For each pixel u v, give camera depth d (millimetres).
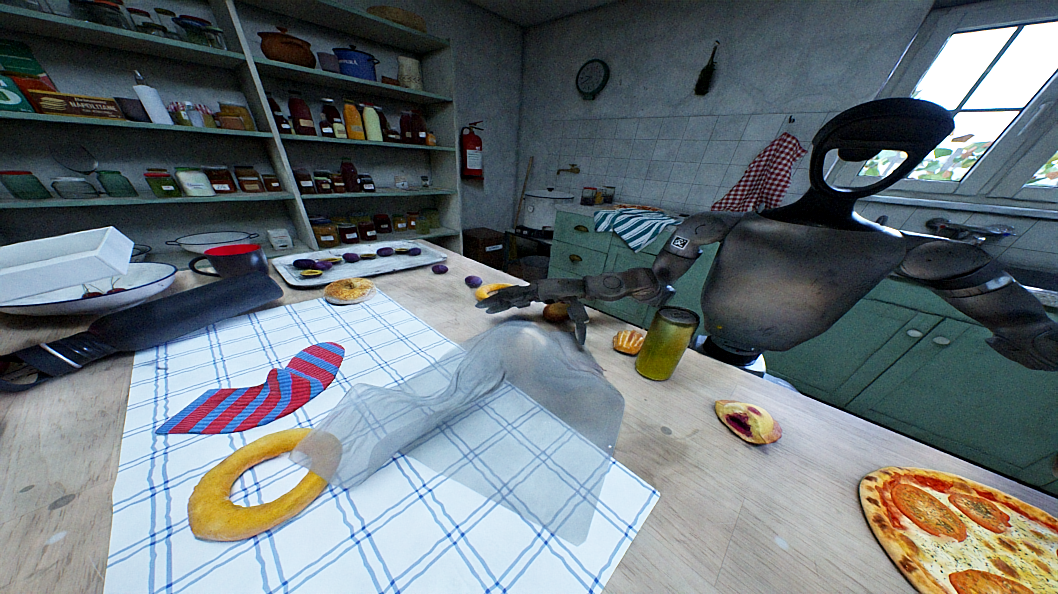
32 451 275
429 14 1745
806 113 1383
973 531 255
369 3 1550
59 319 464
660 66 1706
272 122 1285
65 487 249
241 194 1376
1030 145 1121
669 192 1907
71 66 1087
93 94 1143
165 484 254
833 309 450
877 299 1070
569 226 1851
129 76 1175
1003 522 261
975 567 230
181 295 427
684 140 1748
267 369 391
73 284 300
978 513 266
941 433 1077
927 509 266
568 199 2116
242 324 482
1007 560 236
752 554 236
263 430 305
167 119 1117
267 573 207
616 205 1901
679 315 383
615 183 2127
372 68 1502
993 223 1158
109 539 219
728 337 548
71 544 215
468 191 2479
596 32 1864
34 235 1195
